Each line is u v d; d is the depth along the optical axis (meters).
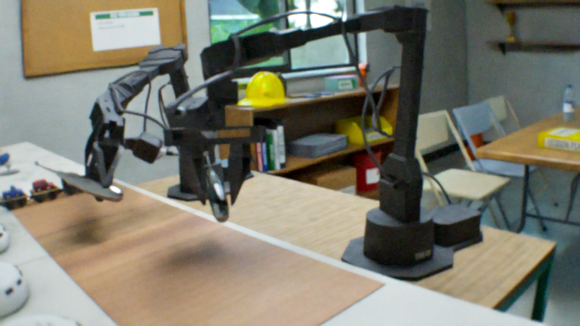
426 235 0.824
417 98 0.812
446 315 0.480
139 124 2.581
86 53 2.299
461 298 0.710
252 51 0.706
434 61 4.623
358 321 0.487
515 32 4.613
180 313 0.517
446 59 4.789
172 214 0.857
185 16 2.665
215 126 0.671
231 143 0.681
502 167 2.676
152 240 0.737
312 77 3.465
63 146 2.290
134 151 0.873
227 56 0.687
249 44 0.704
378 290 0.549
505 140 2.069
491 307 0.671
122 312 0.519
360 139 3.497
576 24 4.089
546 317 1.883
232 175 0.682
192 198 1.295
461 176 2.557
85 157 0.823
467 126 2.800
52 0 2.121
